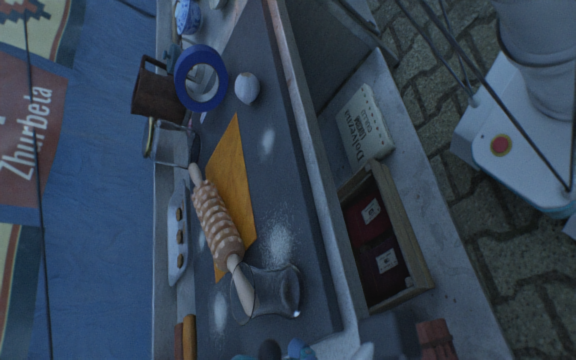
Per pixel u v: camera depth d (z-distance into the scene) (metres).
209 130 0.742
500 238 0.917
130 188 1.202
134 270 1.072
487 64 1.004
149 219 1.192
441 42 1.143
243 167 0.571
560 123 0.662
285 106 0.491
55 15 1.195
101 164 1.165
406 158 1.012
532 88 0.607
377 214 1.033
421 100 1.185
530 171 0.693
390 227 1.020
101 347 0.908
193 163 0.710
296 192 0.435
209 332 0.607
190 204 0.834
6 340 0.735
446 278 0.862
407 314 0.137
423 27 1.216
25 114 0.964
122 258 1.054
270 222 0.479
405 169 1.010
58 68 1.209
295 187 0.438
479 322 0.783
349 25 1.074
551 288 0.810
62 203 1.009
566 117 0.636
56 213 0.980
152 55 1.587
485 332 0.770
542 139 0.683
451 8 1.131
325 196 0.420
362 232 1.076
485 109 0.877
